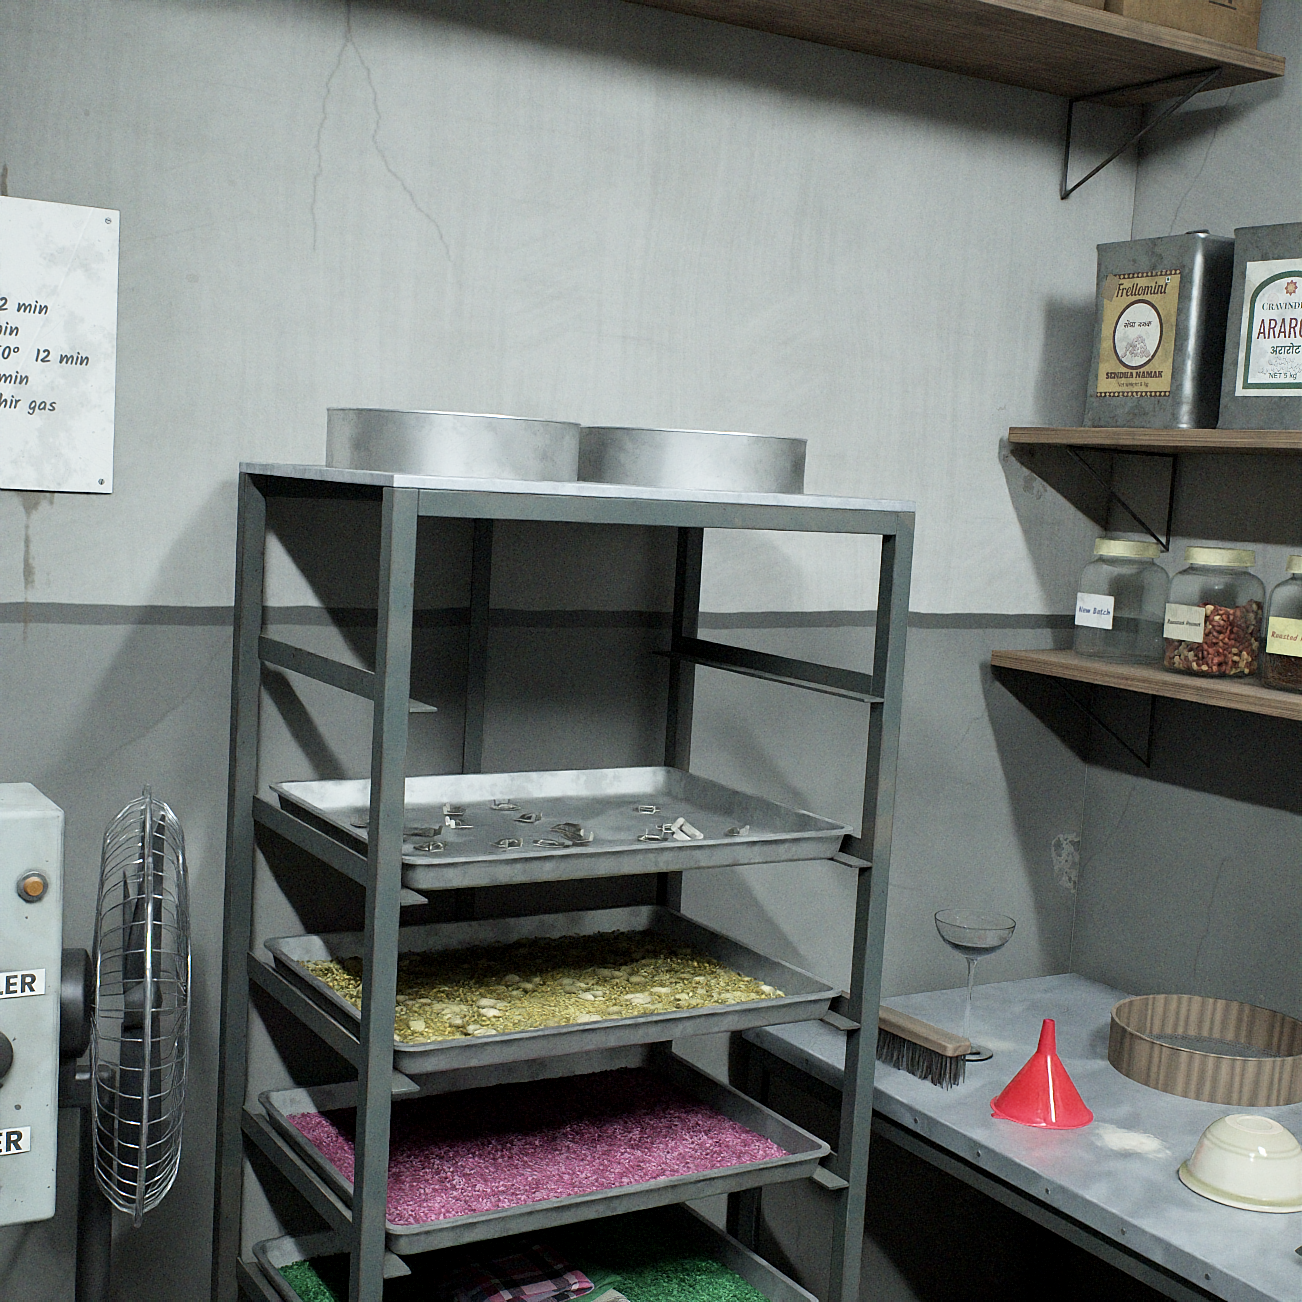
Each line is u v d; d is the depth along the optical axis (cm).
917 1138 210.3
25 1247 196.0
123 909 178.5
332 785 201.5
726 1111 211.5
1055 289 257.0
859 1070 193.5
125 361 190.3
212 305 194.4
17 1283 196.0
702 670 233.2
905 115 239.6
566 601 221.5
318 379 201.6
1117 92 245.2
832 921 249.5
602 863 176.0
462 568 213.6
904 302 243.2
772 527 179.1
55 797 191.8
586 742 225.4
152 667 195.6
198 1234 206.2
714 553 232.1
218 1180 201.7
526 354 214.7
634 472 187.0
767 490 188.7
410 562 159.1
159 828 165.9
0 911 121.7
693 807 216.1
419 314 206.9
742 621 235.6
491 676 217.3
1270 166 241.7
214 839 201.6
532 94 211.0
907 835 254.8
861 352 240.5
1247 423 218.3
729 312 228.8
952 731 256.9
